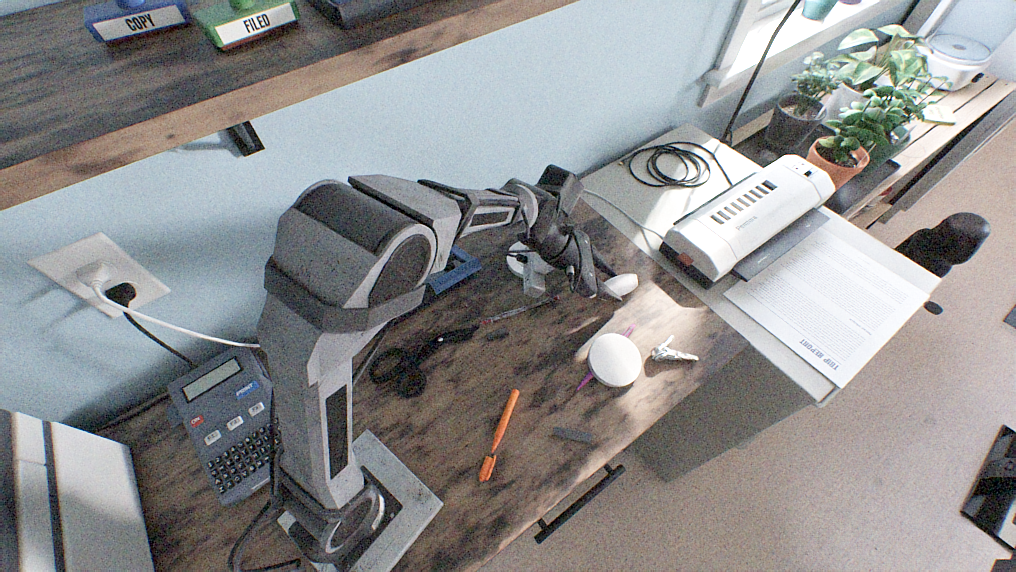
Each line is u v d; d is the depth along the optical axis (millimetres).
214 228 523
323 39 281
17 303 451
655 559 1123
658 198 864
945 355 1430
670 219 831
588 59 701
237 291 607
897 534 1143
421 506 523
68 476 455
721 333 667
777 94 1259
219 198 501
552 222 549
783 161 813
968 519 1159
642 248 792
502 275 738
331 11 281
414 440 584
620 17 678
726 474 1236
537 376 633
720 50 915
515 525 524
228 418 567
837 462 1248
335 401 307
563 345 661
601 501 1203
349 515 388
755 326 695
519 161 776
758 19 1069
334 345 266
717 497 1202
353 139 550
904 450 1263
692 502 1197
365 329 264
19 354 489
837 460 1251
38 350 498
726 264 693
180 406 572
